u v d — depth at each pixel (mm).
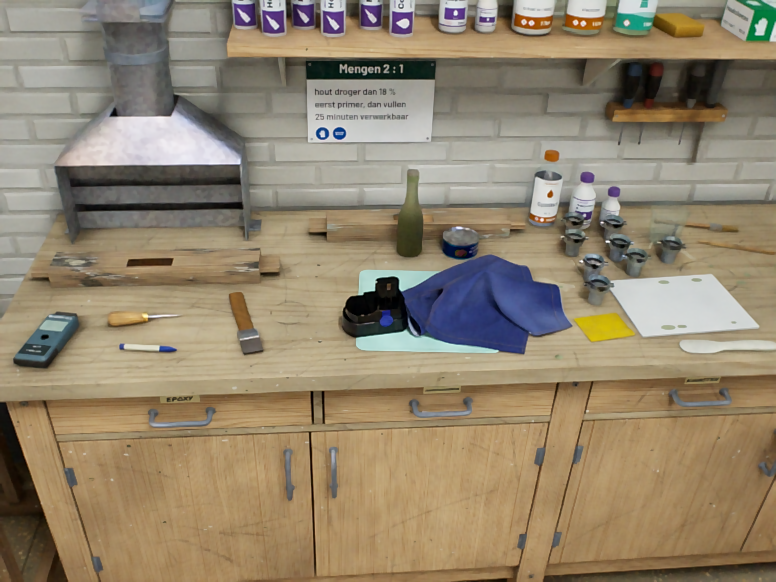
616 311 1616
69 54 1677
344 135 1840
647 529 1845
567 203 2010
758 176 2011
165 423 1460
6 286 2002
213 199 1811
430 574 1909
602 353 1498
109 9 1439
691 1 1731
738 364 1497
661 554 1909
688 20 1643
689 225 1927
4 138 1774
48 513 1626
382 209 1861
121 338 1490
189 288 1637
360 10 1580
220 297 1613
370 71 1756
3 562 1687
